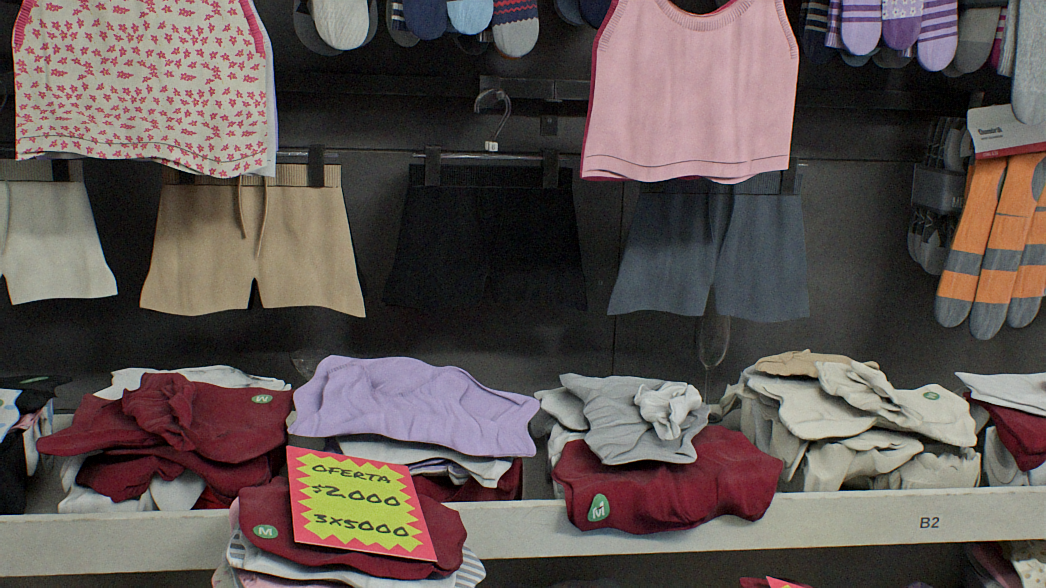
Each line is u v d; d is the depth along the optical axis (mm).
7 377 1496
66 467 1269
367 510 1142
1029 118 1506
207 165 1362
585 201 1710
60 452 1234
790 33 1428
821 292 1809
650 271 1608
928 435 1401
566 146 1684
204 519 1224
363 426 1327
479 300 1620
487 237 1600
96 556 1216
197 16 1314
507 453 1316
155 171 1601
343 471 1212
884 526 1360
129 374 1530
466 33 1442
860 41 1518
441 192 1572
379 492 1190
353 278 1542
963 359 1880
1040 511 1389
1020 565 1432
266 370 1701
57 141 1326
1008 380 1596
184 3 1308
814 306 1813
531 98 1625
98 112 1323
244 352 1688
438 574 1117
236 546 1063
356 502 1151
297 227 1512
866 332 1839
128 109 1332
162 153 1347
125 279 1634
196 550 1232
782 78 1441
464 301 1616
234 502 1161
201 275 1508
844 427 1399
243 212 1497
